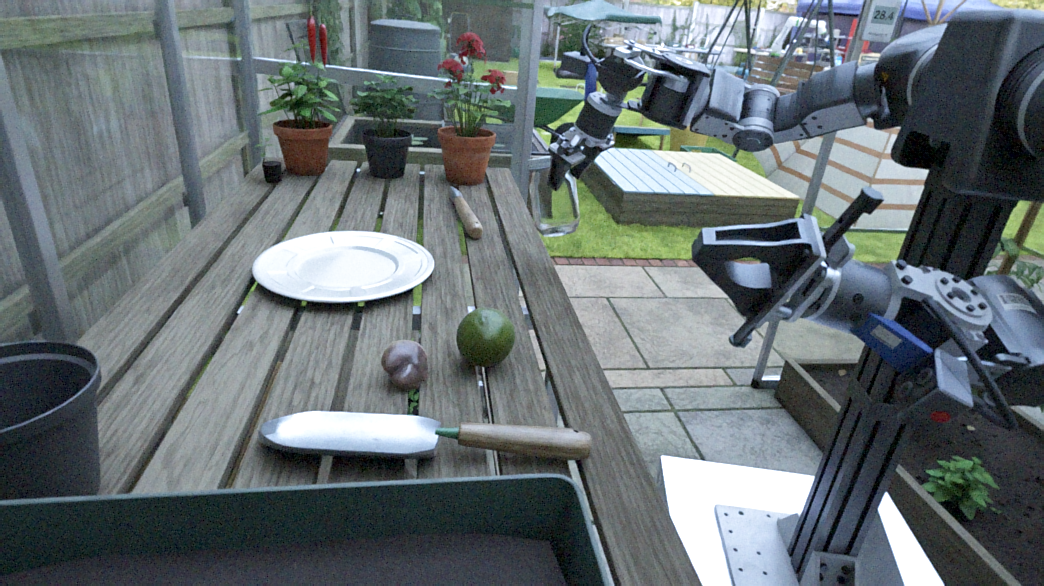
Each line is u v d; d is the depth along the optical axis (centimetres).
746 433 193.5
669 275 307.7
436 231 113.0
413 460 126.7
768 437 192.6
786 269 43.6
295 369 68.5
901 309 45.4
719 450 184.6
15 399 49.8
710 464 108.5
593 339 240.5
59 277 70.7
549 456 57.0
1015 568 136.8
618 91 85.7
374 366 70.5
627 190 361.9
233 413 60.7
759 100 86.2
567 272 299.9
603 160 430.4
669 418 197.1
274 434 57.4
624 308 268.5
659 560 48.8
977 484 148.6
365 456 54.4
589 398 68.4
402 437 58.8
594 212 384.3
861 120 78.7
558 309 88.0
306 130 132.2
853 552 81.9
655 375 220.2
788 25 901.4
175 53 102.8
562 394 68.6
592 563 38.4
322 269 91.5
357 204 123.3
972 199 60.8
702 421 197.2
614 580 47.8
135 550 40.4
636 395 207.4
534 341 234.9
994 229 61.9
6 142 62.1
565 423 65.0
